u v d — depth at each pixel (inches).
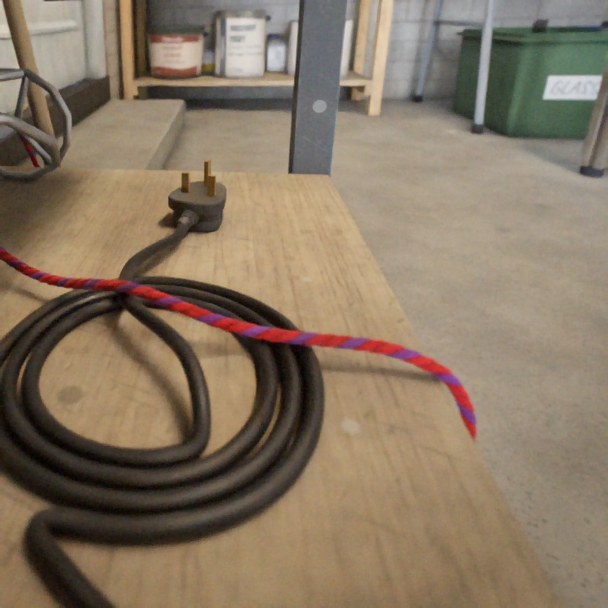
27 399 8.43
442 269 27.75
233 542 6.34
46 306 11.06
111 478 6.96
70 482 6.88
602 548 13.43
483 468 7.25
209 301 11.22
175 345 8.72
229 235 14.97
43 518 6.40
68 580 5.69
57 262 13.64
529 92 52.27
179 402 8.64
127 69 70.77
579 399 18.46
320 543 6.30
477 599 5.66
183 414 8.38
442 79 76.39
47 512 6.47
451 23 63.27
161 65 71.78
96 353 9.94
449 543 6.26
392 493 6.92
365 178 42.71
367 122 63.14
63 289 12.29
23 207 17.61
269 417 7.98
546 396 18.64
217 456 7.21
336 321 10.74
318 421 7.81
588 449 16.40
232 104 77.69
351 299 11.52
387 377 9.08
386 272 27.61
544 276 26.75
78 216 16.69
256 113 70.50
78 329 10.72
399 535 6.37
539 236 31.30
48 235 15.32
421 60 76.03
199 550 6.26
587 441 16.70
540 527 14.02
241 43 68.82
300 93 19.37
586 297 24.76
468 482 7.05
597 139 40.88
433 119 63.74
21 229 15.81
